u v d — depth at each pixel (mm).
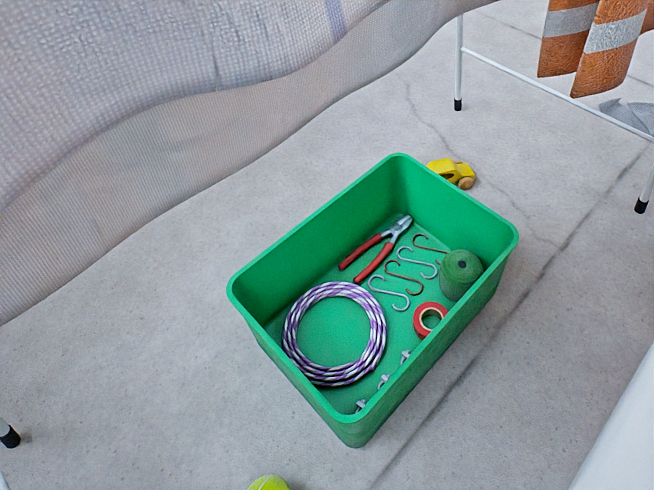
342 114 1324
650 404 135
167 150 296
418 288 955
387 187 1022
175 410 812
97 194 277
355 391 825
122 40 131
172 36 138
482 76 1434
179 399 824
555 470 744
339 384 823
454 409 806
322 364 857
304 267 924
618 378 836
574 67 455
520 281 966
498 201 1106
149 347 887
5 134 120
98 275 992
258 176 1171
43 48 119
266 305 886
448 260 916
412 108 1337
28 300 268
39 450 773
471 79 1424
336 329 901
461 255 923
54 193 257
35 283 267
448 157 1205
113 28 128
